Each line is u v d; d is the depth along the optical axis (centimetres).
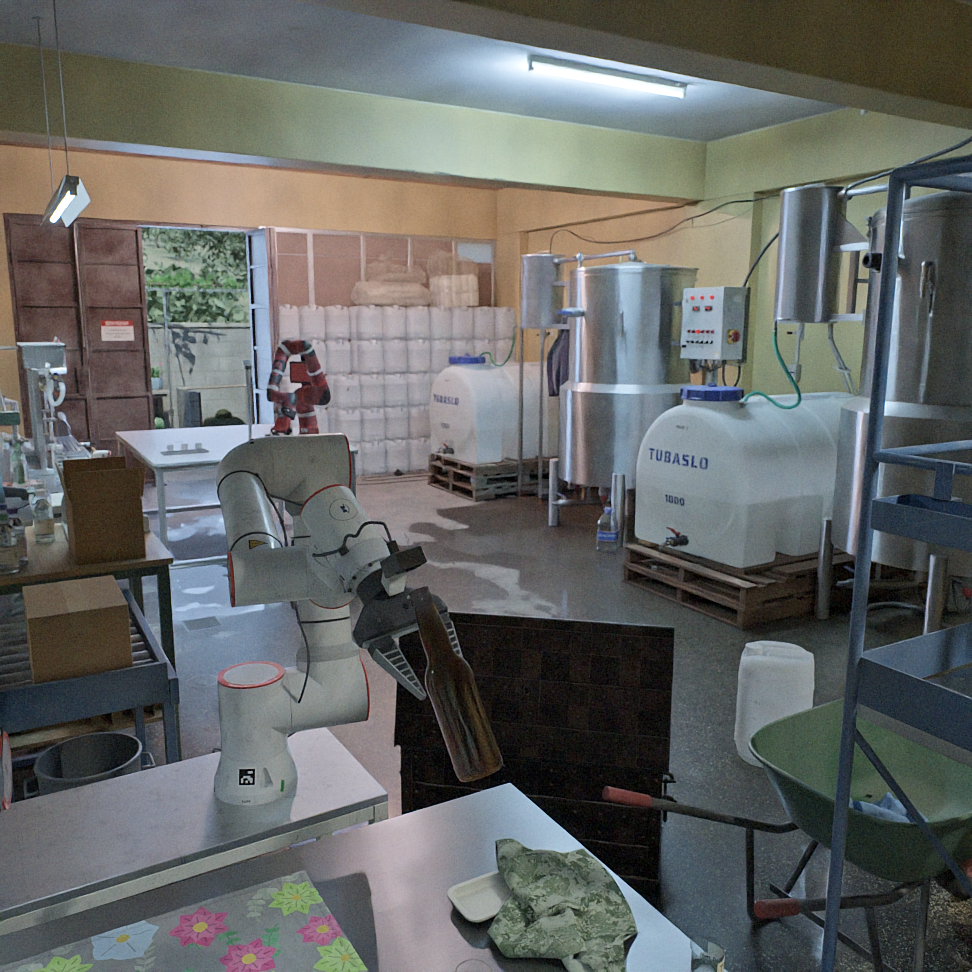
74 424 871.7
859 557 155.3
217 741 355.4
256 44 492.7
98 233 854.3
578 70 528.6
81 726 316.2
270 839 143.9
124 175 851.8
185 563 541.6
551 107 633.2
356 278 991.3
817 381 689.8
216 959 115.5
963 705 141.9
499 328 1031.3
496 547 666.8
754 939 241.7
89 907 129.9
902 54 408.8
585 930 120.9
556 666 258.5
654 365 655.2
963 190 152.1
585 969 113.1
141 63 525.8
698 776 329.0
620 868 261.5
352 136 597.3
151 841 139.9
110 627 218.7
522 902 124.9
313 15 446.2
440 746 264.2
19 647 252.1
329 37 480.3
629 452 660.1
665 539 556.8
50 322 846.2
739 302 607.0
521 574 594.8
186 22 457.1
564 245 967.5
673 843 286.4
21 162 807.2
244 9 438.0
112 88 520.3
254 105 562.1
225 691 149.3
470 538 694.6
